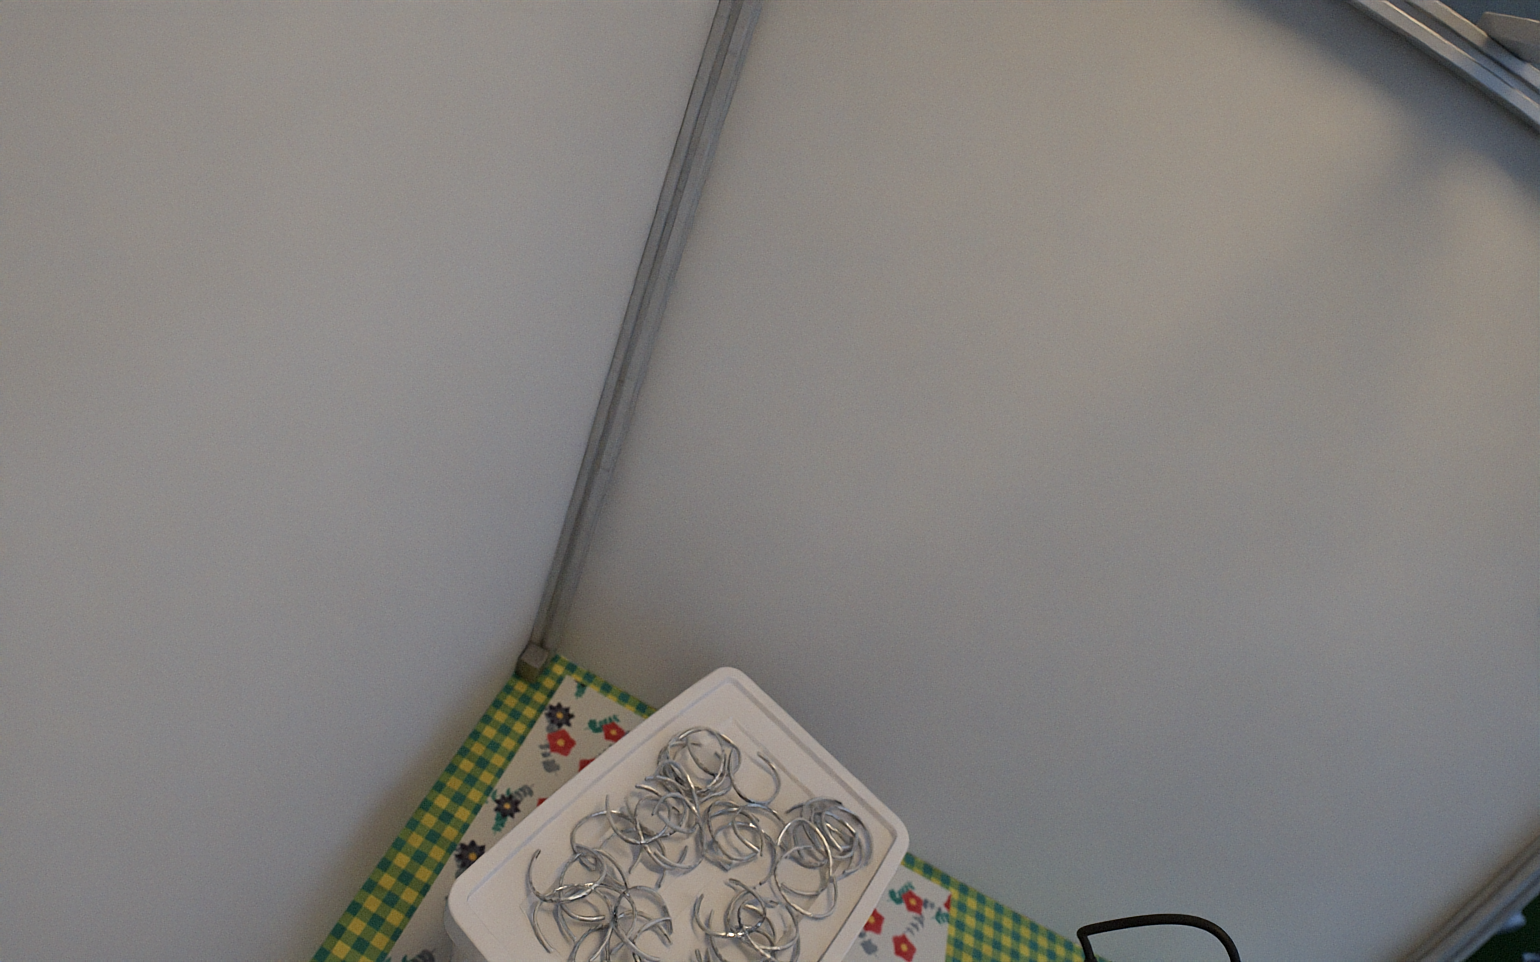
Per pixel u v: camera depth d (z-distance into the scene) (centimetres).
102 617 33.0
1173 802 98.9
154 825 42.6
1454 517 78.0
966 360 84.9
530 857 74.5
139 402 30.5
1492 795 87.9
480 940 67.0
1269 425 79.7
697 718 92.8
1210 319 77.5
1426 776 89.2
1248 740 93.2
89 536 30.6
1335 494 80.4
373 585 57.8
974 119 76.2
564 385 79.7
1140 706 95.1
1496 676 82.7
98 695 34.5
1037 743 100.5
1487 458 75.1
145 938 45.8
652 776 83.9
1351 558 82.4
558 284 67.4
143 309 28.9
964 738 102.9
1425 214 69.1
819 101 79.0
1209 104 70.7
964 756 104.0
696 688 94.6
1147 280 77.6
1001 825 106.7
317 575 49.6
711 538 101.0
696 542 101.8
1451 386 73.7
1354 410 77.0
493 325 58.9
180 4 24.9
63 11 21.3
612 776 83.6
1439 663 83.9
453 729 93.1
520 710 106.1
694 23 71.4
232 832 51.7
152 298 29.1
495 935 68.6
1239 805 96.8
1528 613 79.4
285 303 36.6
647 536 103.3
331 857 71.6
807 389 90.5
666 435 97.1
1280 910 101.1
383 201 40.5
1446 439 75.6
